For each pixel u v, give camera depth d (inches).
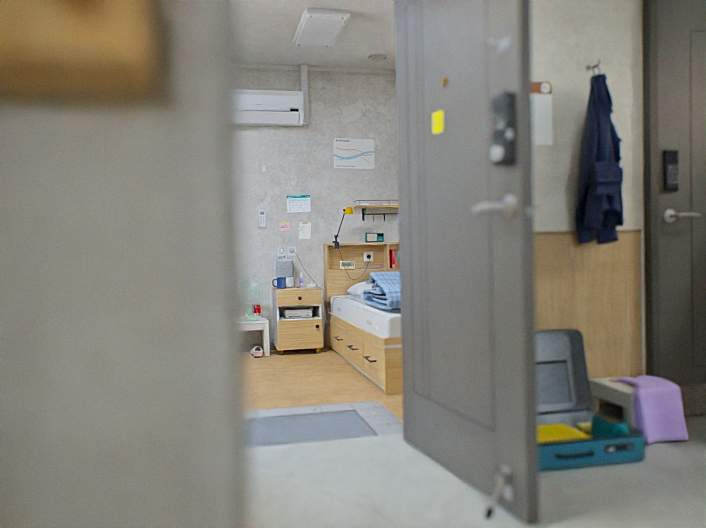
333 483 93.54
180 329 26.84
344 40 195.77
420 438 106.36
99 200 26.03
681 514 80.54
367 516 81.76
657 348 122.44
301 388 158.55
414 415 108.40
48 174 25.59
